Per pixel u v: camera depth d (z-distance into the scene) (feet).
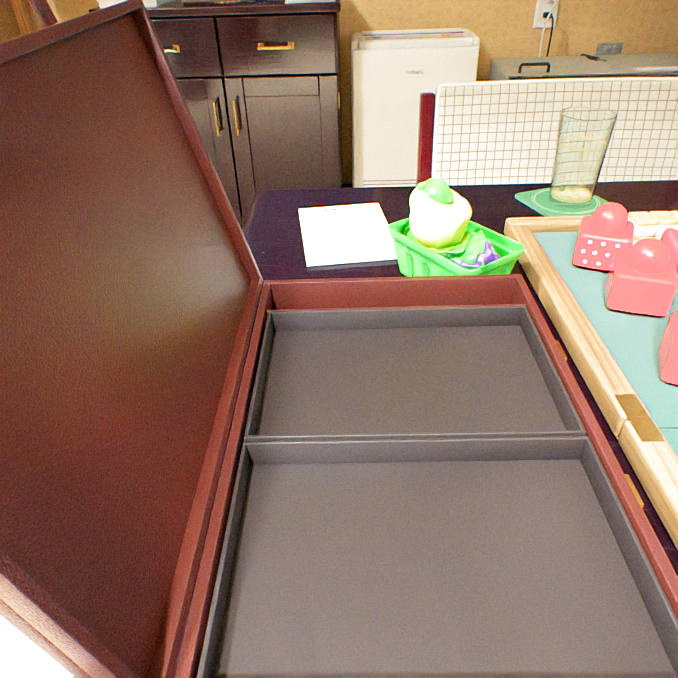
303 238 2.103
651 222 1.841
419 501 1.035
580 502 1.022
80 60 0.940
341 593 0.897
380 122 6.060
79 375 0.744
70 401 0.715
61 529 0.648
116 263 0.899
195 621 0.803
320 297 1.593
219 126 5.784
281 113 5.716
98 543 0.704
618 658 0.806
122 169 0.991
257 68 5.463
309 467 1.109
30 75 0.795
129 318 0.898
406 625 0.853
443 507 1.023
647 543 0.881
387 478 1.081
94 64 0.983
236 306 1.396
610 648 0.817
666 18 6.140
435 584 0.904
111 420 0.789
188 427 1.004
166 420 0.935
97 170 0.909
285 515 1.020
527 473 1.080
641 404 1.252
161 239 1.076
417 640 0.835
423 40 5.665
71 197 0.822
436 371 1.335
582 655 0.811
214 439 1.070
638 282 1.524
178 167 1.243
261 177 6.103
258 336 1.363
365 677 0.796
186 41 5.345
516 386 1.283
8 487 0.589
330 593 0.898
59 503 0.655
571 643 0.825
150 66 1.224
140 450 0.841
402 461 1.111
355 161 6.309
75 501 0.681
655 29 6.203
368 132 6.124
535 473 1.079
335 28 5.301
